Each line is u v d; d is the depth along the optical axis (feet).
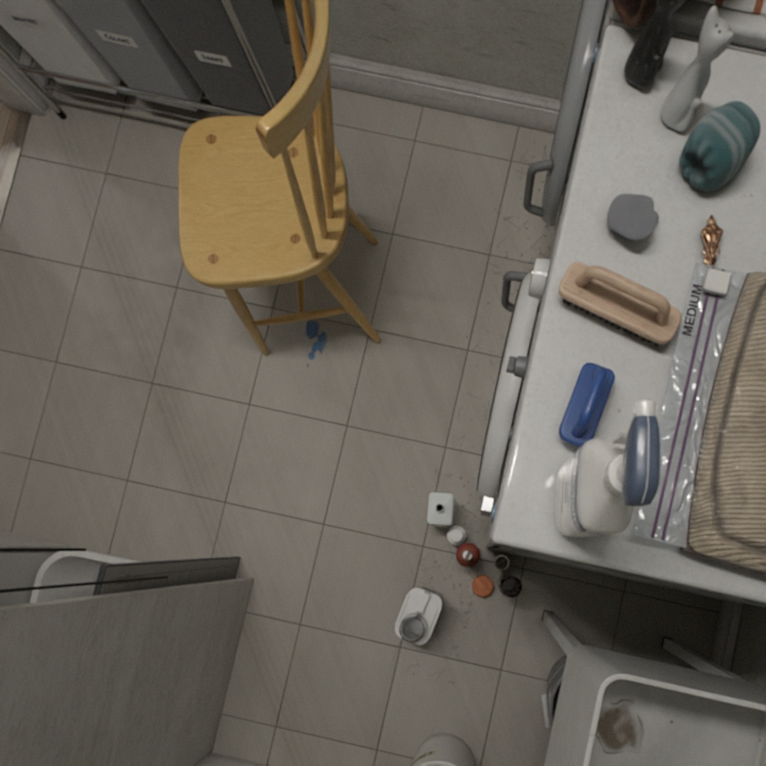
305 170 3.843
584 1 2.916
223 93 4.754
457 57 4.799
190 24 4.084
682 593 5.121
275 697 5.092
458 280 5.290
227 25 4.022
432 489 5.186
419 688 5.089
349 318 5.275
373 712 5.080
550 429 1.961
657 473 1.140
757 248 1.991
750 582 1.929
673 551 1.936
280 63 4.811
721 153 1.827
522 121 5.291
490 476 3.087
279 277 3.809
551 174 3.447
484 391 5.230
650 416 1.153
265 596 5.141
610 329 1.978
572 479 1.585
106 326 5.285
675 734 3.286
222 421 5.231
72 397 5.250
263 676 5.102
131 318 5.287
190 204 3.830
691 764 3.276
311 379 5.246
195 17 4.011
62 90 5.113
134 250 5.322
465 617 5.122
